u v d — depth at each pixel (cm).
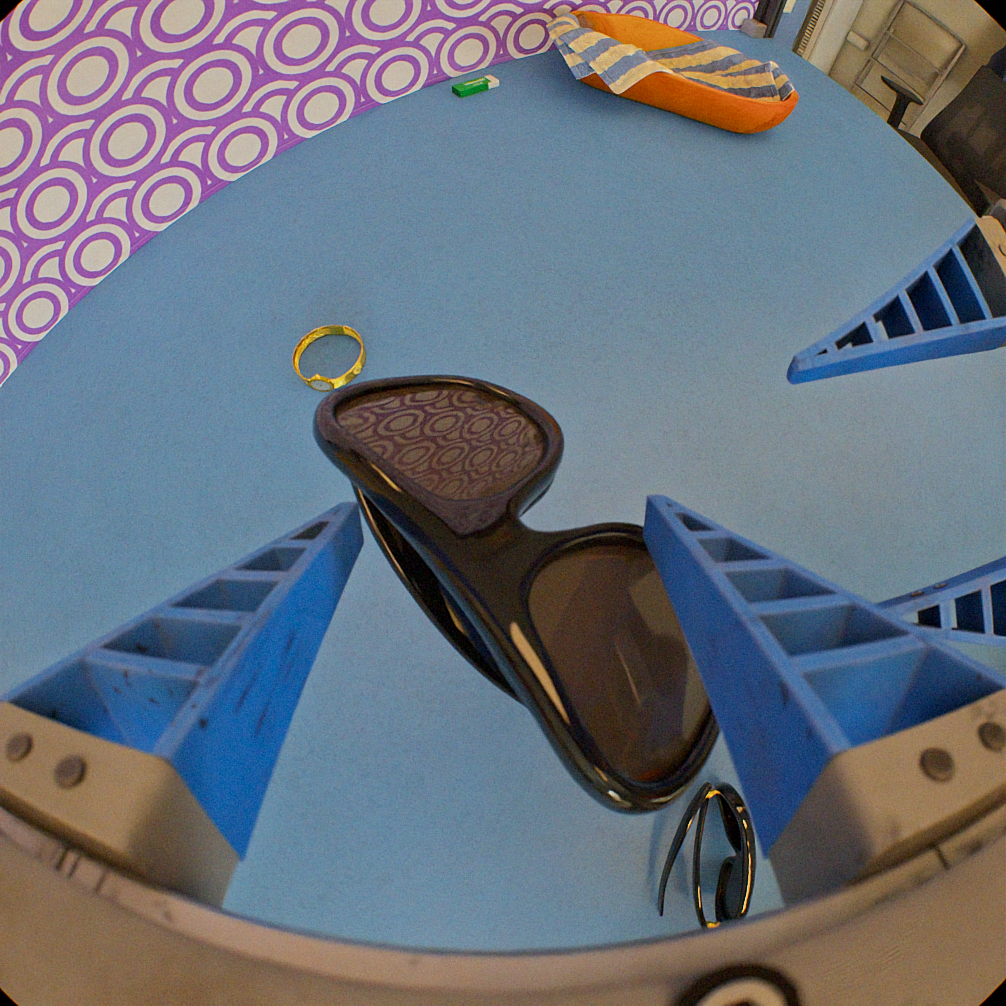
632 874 31.4
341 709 34.5
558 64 52.1
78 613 35.6
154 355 41.4
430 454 11.6
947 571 36.5
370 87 46.1
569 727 8.3
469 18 42.3
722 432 39.3
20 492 38.3
